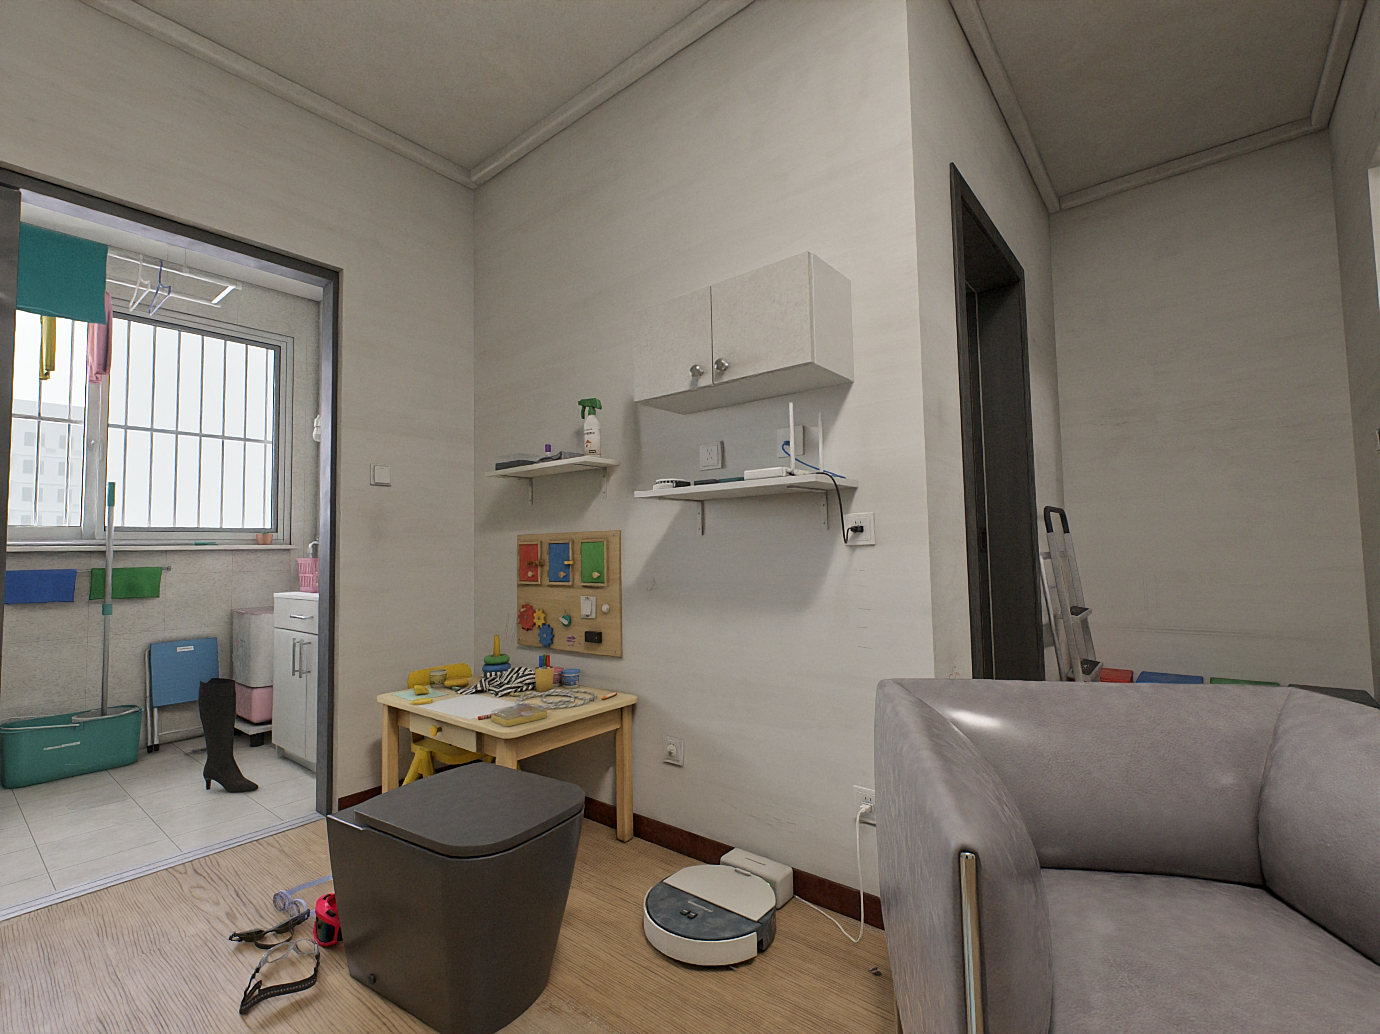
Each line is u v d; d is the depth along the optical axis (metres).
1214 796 0.936
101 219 1.992
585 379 2.399
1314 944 0.750
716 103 2.038
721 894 1.630
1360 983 0.679
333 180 2.452
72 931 1.662
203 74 2.141
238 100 2.217
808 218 1.811
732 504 1.948
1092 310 3.120
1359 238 2.258
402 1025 1.306
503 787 1.489
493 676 2.432
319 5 1.995
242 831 2.251
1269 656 2.674
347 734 2.387
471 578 2.825
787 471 1.590
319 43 2.143
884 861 1.005
